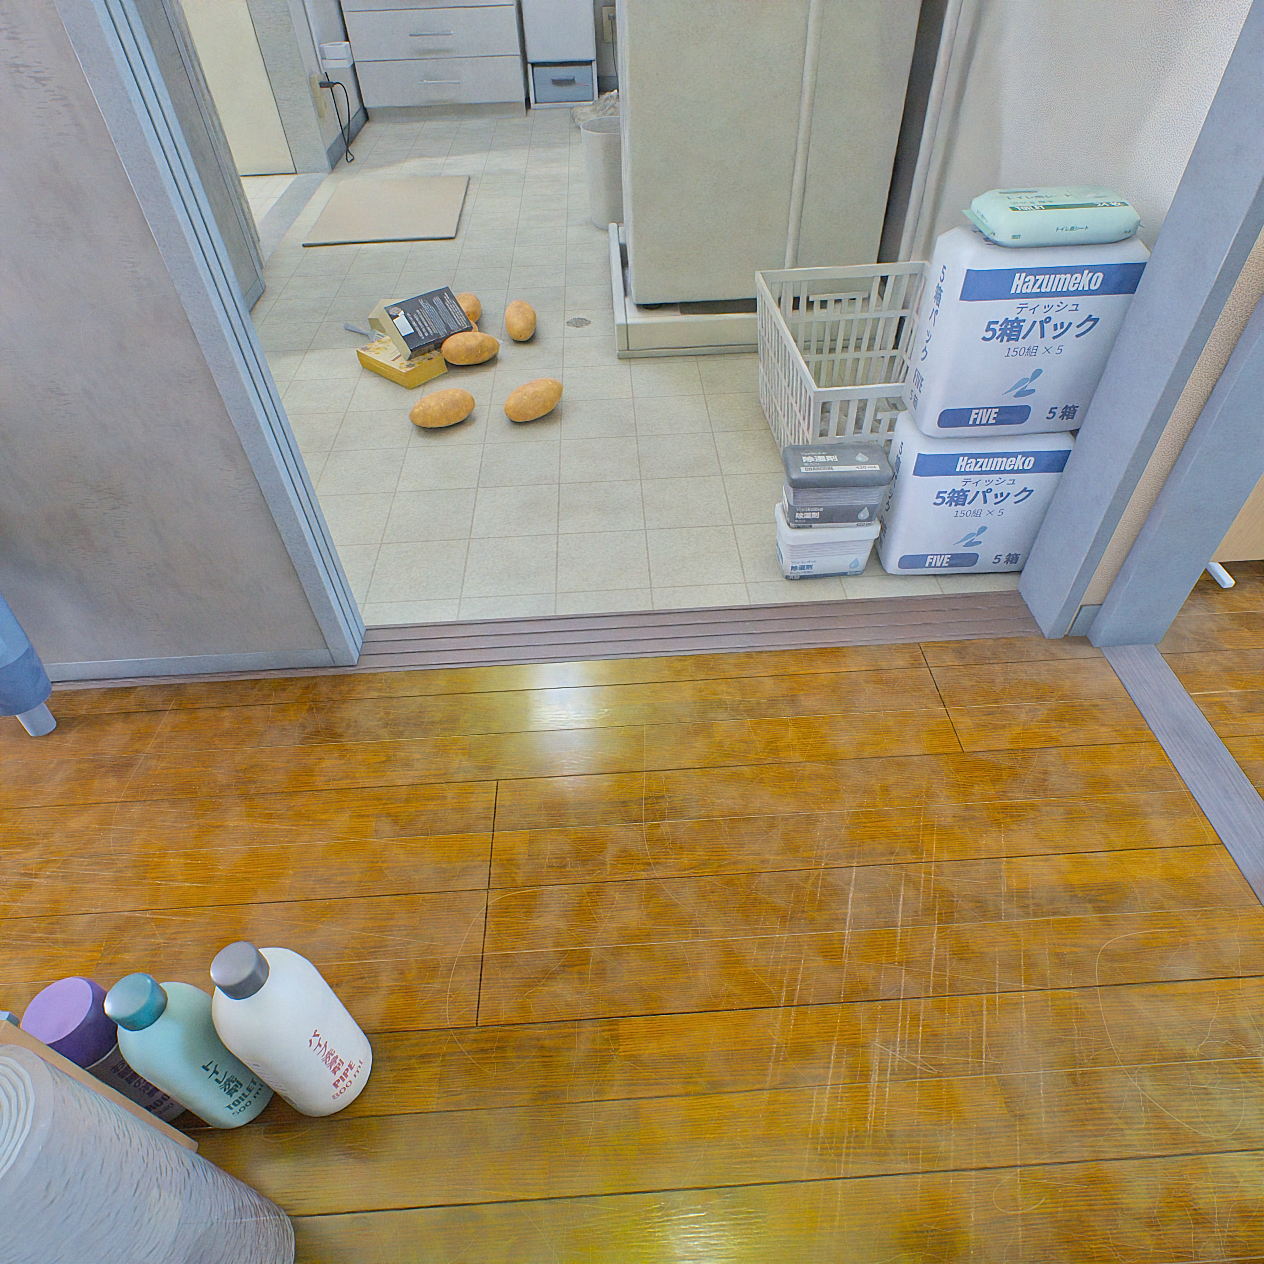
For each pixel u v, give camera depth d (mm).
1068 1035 812
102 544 1016
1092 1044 805
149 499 973
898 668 1166
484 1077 798
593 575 1326
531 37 3335
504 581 1321
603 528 1414
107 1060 678
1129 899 911
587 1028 828
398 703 1142
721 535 1392
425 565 1355
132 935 910
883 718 1102
